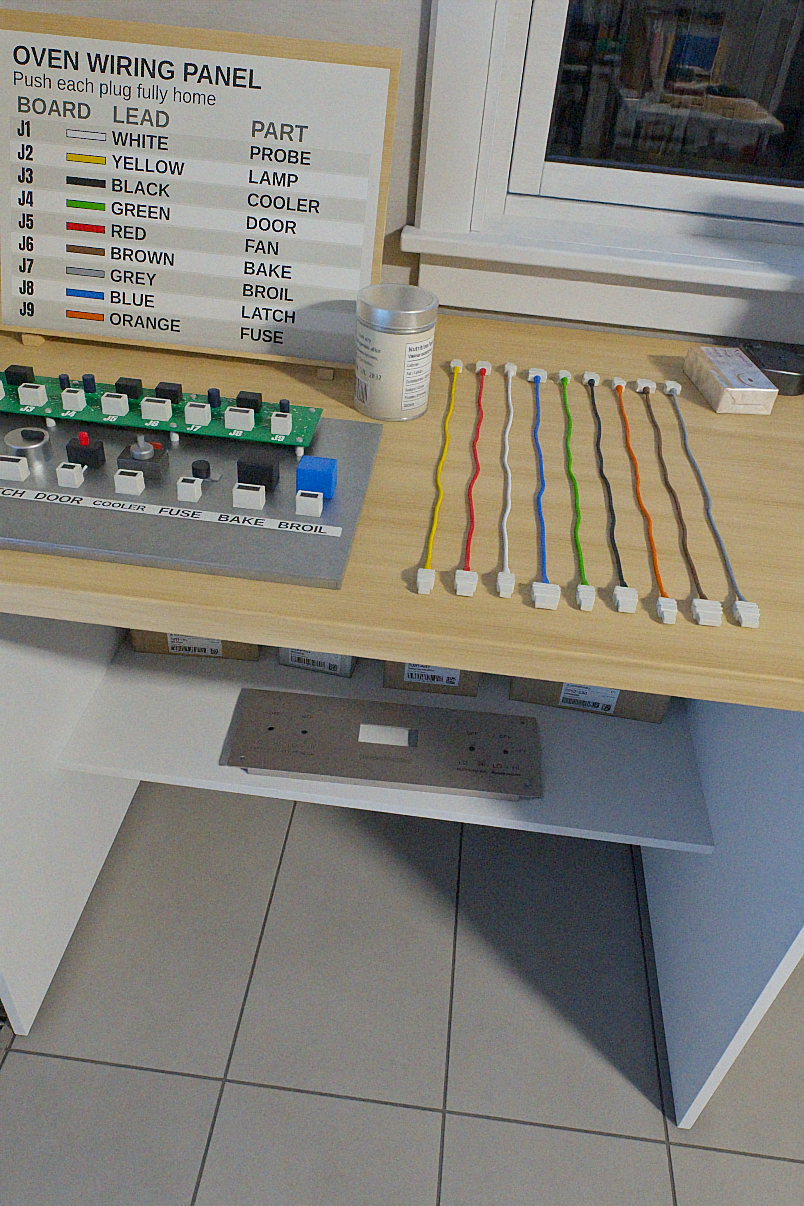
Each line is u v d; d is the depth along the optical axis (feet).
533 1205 3.686
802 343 3.794
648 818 4.023
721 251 3.739
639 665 2.146
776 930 3.184
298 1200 3.636
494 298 3.809
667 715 4.567
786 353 3.583
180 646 4.600
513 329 3.825
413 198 3.637
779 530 2.668
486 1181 3.743
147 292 3.266
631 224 3.921
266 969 4.412
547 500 2.704
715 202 3.857
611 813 4.030
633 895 4.915
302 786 4.017
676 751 4.369
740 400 3.269
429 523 2.551
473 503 2.657
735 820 3.717
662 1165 3.844
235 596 2.216
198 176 3.147
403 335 2.856
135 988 4.286
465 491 2.709
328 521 2.447
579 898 4.874
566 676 2.191
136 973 4.345
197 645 4.592
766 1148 3.931
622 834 3.941
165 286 3.256
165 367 3.251
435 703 4.507
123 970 4.352
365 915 4.691
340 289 3.219
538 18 3.517
